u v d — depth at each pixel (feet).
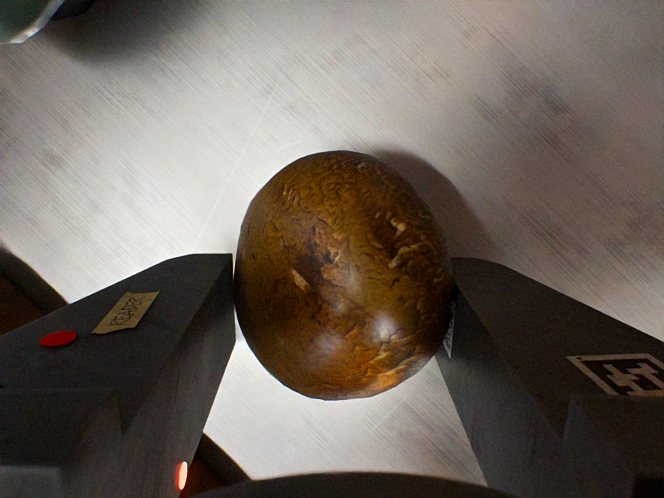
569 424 0.191
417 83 0.444
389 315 0.321
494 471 0.273
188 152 0.472
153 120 0.472
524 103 0.437
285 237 0.340
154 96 0.469
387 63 0.444
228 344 0.407
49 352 0.256
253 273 0.367
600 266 0.448
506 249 0.454
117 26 0.464
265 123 0.462
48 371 0.238
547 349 0.268
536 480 0.219
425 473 0.489
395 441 0.488
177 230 0.483
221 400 0.501
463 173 0.450
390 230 0.326
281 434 0.499
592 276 0.450
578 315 0.313
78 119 0.479
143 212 0.484
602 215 0.443
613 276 0.448
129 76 0.469
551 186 0.444
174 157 0.474
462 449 0.482
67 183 0.488
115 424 0.187
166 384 0.247
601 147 0.435
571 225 0.446
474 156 0.447
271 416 0.498
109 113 0.475
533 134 0.440
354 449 0.493
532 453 0.224
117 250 0.492
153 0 0.458
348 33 0.444
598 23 0.423
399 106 0.448
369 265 0.317
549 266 0.453
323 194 0.334
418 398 0.480
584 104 0.432
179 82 0.465
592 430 0.174
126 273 0.494
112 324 0.284
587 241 0.447
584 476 0.179
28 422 0.167
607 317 0.311
